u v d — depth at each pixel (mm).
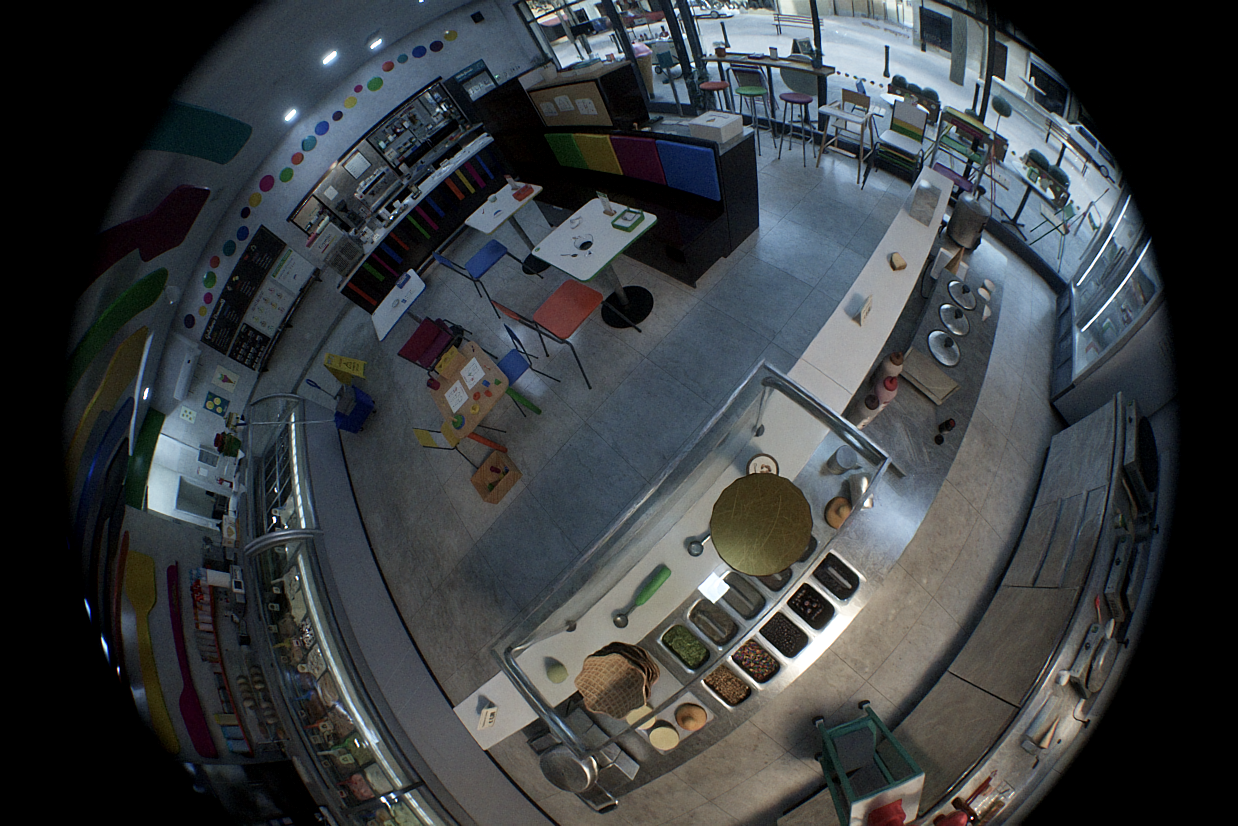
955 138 1953
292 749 694
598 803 690
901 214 819
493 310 2971
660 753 716
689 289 2335
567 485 2132
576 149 2282
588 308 1971
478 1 2025
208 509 4380
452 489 2433
